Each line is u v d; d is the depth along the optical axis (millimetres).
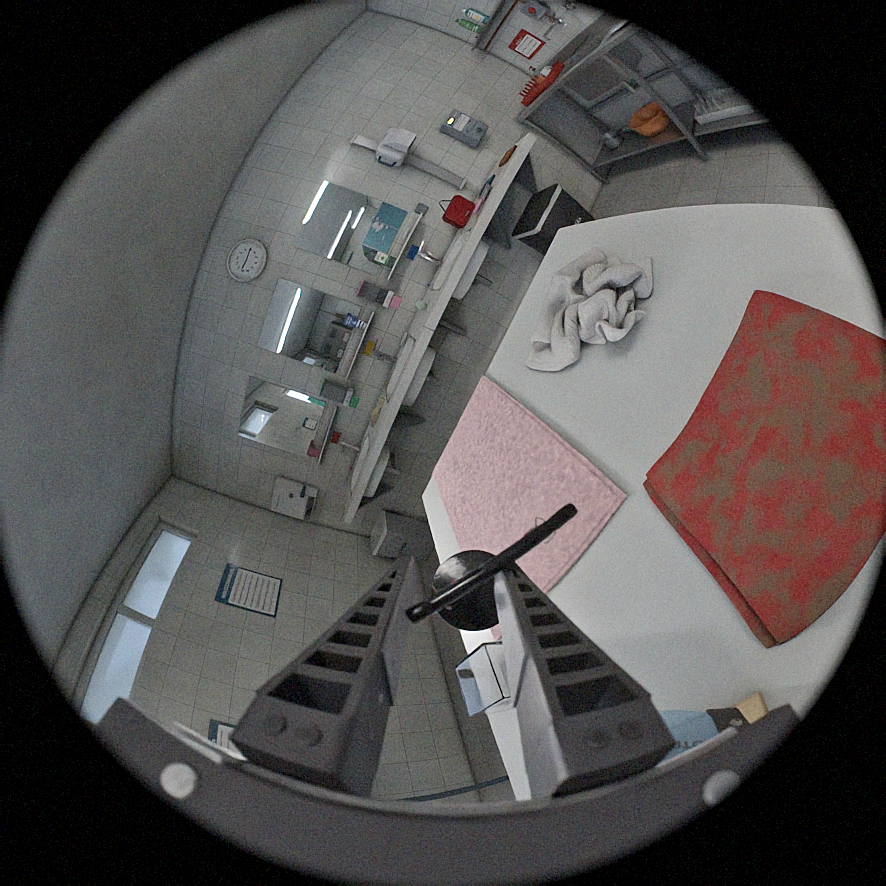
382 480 2491
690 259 253
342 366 2005
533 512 417
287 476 2280
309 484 2358
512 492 477
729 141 568
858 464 66
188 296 1452
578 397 408
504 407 579
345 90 1038
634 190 1342
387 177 1466
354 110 1149
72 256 386
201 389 1793
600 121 1318
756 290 164
